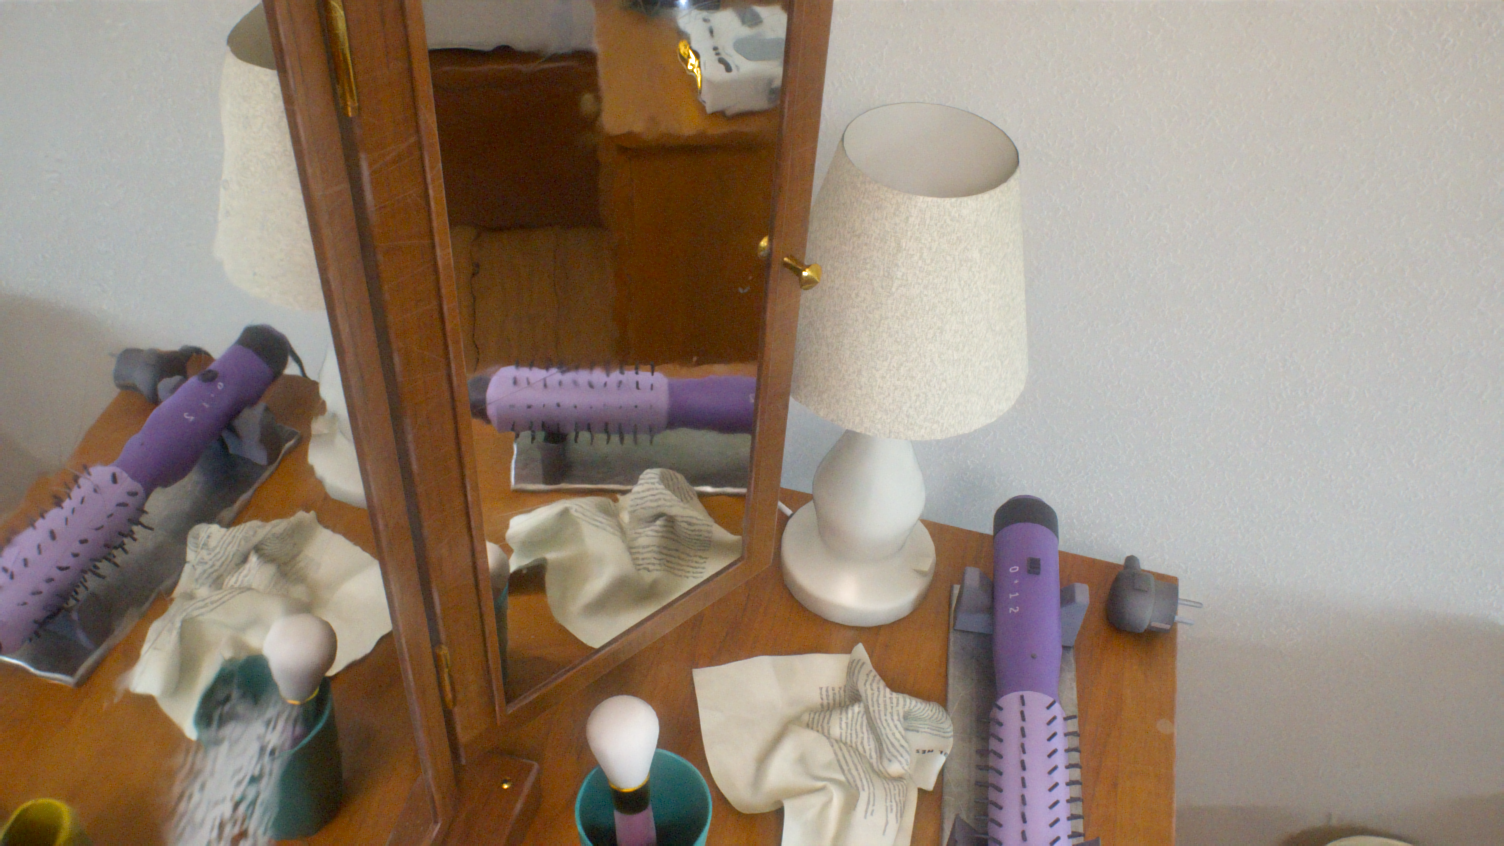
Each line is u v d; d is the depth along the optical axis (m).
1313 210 0.986
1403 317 1.027
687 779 0.742
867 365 0.751
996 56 0.967
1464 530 1.150
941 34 0.967
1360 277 1.013
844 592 0.927
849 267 0.732
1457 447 1.094
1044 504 0.931
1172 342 1.095
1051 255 1.069
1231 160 0.976
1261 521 1.201
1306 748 1.394
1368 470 1.133
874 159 0.800
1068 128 0.991
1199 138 0.970
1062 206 1.036
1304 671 1.317
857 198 0.715
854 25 0.979
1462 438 1.087
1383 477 1.134
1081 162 1.007
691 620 0.933
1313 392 1.094
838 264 0.737
